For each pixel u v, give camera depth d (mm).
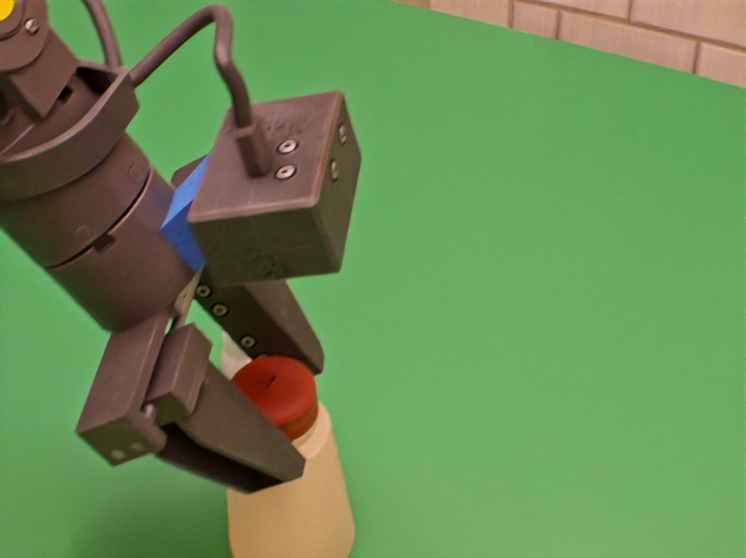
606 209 712
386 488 553
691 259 674
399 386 604
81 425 376
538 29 1165
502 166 749
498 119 790
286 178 361
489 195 725
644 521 533
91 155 367
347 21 901
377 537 531
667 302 647
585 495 546
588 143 766
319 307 651
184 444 421
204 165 394
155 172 402
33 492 555
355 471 562
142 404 387
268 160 368
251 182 365
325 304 653
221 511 545
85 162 366
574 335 629
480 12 1160
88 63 387
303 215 353
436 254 684
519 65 844
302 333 484
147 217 389
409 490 552
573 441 572
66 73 368
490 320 640
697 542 522
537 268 672
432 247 688
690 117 789
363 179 742
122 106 378
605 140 769
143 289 394
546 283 662
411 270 673
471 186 733
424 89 822
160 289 397
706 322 633
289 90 826
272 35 888
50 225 373
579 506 541
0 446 578
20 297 665
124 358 391
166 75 848
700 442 568
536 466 561
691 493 544
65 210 371
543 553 522
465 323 638
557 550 522
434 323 639
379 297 656
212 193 366
